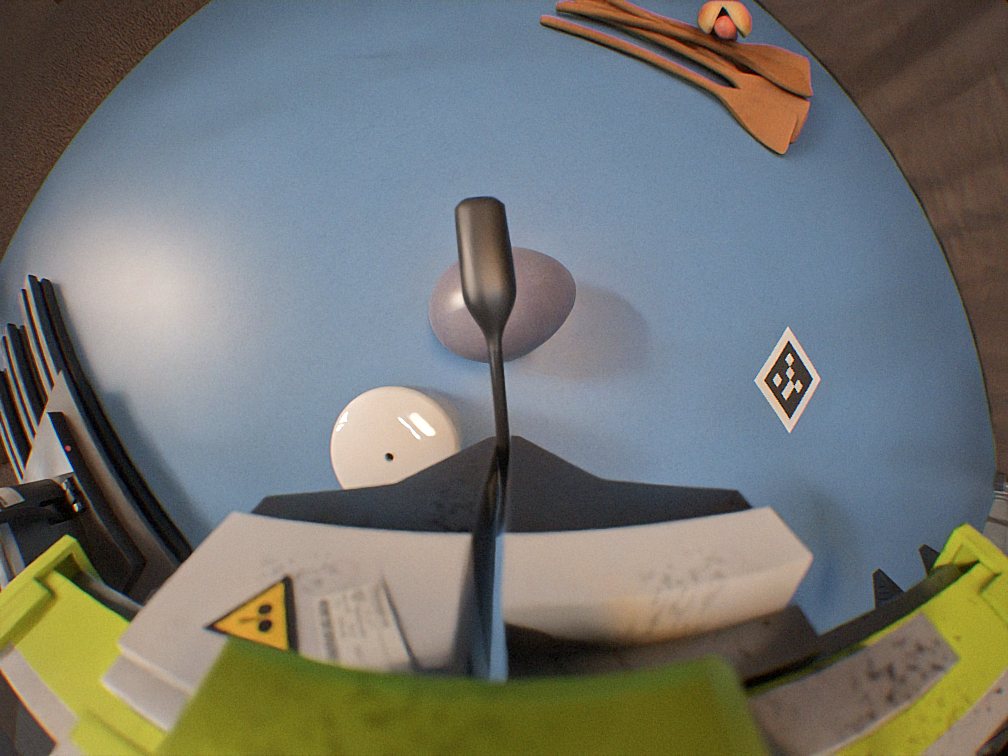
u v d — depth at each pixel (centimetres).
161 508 19.6
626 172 22.8
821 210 24.3
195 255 20.5
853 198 25.0
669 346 22.6
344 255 21.3
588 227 22.4
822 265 24.0
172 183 20.4
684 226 23.0
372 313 21.3
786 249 23.7
